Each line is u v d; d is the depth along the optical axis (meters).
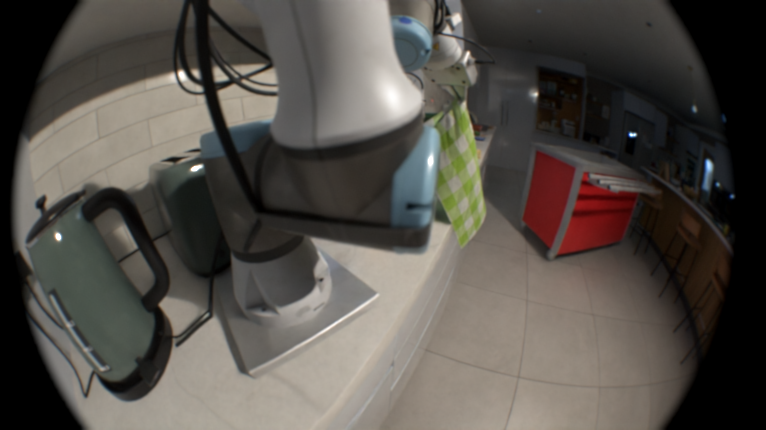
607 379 0.510
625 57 1.101
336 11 0.063
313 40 0.070
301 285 0.220
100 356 0.062
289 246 0.211
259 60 0.555
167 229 0.303
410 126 0.104
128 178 0.314
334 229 0.134
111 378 0.065
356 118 0.090
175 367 0.150
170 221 0.253
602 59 1.646
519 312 1.167
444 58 0.269
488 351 0.972
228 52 0.455
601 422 0.302
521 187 3.122
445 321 1.202
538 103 3.179
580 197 1.188
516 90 3.291
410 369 0.690
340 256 0.363
